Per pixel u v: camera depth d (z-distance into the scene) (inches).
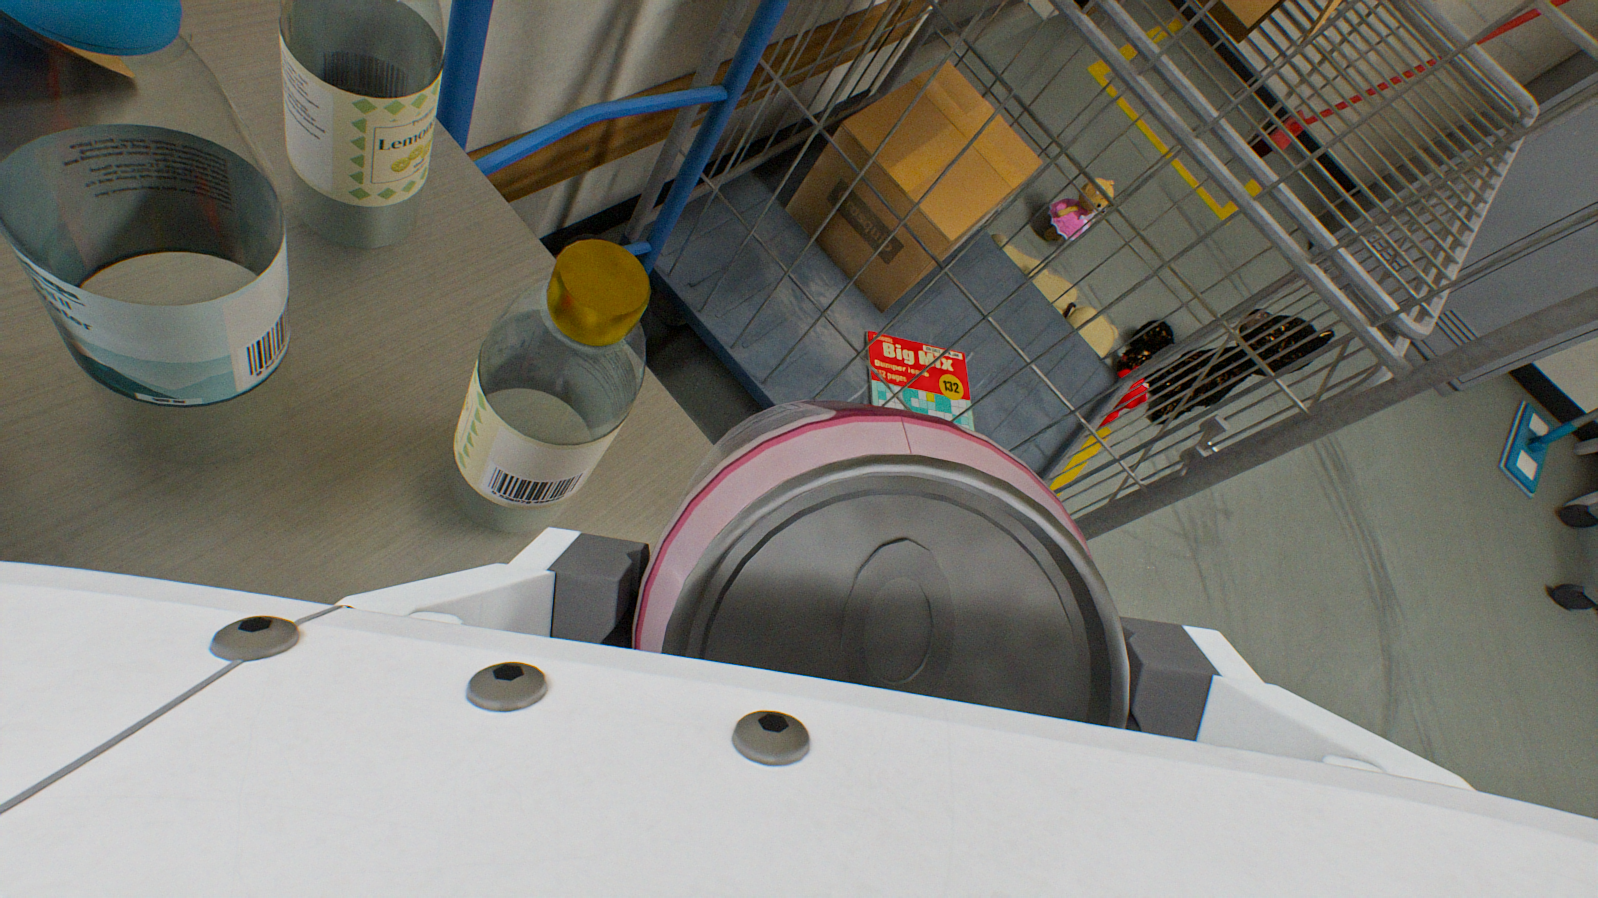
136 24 8.06
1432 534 93.61
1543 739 86.02
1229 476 37.77
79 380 14.21
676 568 4.29
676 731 2.61
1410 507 94.01
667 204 43.50
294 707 2.50
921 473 4.03
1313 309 102.85
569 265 10.90
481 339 17.51
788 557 4.10
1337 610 81.44
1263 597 77.75
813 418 4.61
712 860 2.14
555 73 43.77
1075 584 4.20
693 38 50.43
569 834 2.16
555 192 53.91
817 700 2.86
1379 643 82.05
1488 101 48.13
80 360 11.94
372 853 2.03
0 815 2.08
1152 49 31.70
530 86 43.20
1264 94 118.54
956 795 2.50
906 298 64.11
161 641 2.73
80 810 2.09
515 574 4.28
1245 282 98.87
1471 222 37.47
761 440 4.57
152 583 3.12
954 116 61.01
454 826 2.14
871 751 2.64
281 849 2.01
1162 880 2.29
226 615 2.92
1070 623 4.25
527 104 44.27
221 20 17.98
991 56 95.65
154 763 2.23
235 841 2.02
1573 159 89.76
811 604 4.11
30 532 13.16
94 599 2.92
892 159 56.18
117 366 11.54
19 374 13.94
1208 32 119.06
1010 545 4.17
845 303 61.18
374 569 14.89
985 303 67.71
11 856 1.98
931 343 63.20
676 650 3.97
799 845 2.23
